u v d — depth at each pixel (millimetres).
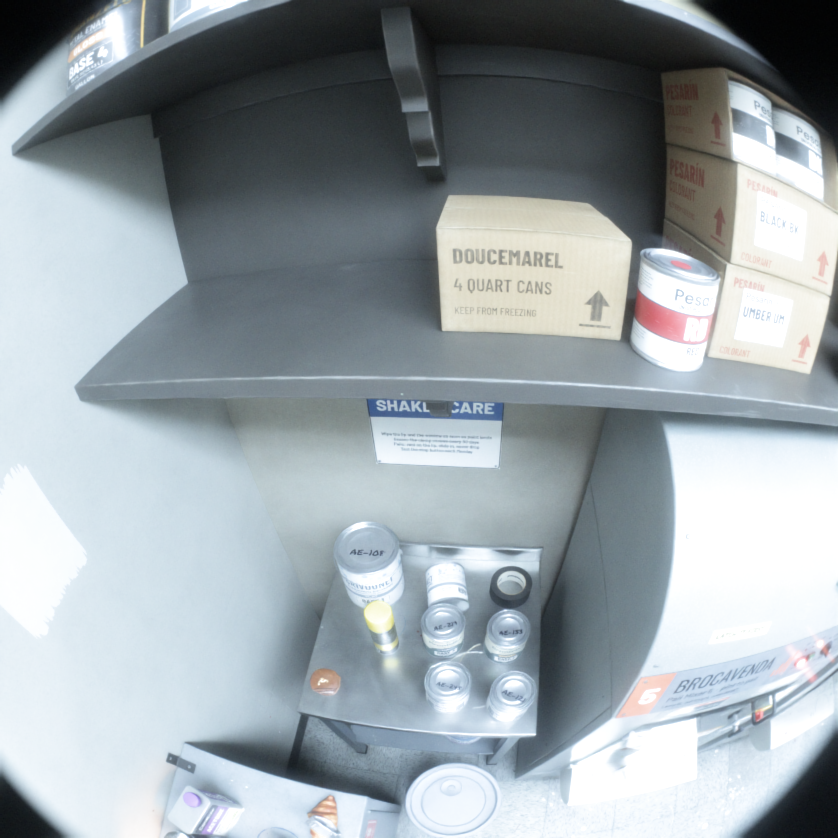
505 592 1207
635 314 481
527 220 480
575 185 636
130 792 521
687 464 507
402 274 727
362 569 1085
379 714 955
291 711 1446
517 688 872
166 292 800
